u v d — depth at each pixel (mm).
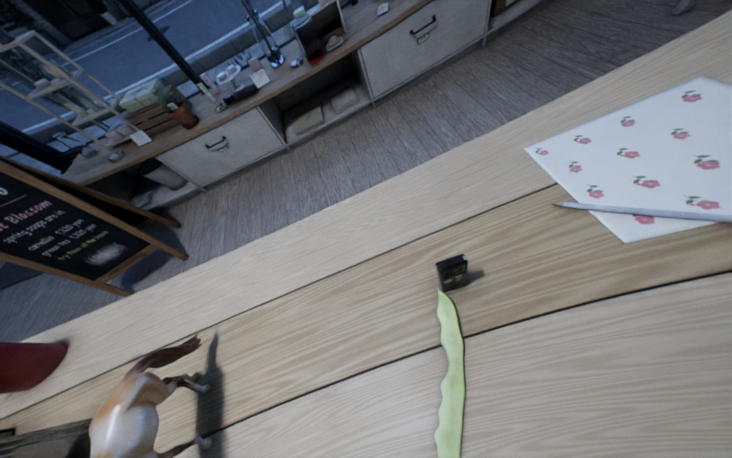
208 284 556
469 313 347
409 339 356
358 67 1906
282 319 446
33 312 2058
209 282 558
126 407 323
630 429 262
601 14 1590
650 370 276
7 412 555
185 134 1808
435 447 295
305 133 2005
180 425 416
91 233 1529
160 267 1871
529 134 463
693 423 257
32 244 1461
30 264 1494
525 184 416
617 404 271
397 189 506
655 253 321
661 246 323
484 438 285
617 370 281
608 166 388
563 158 417
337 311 416
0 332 2043
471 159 479
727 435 251
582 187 384
